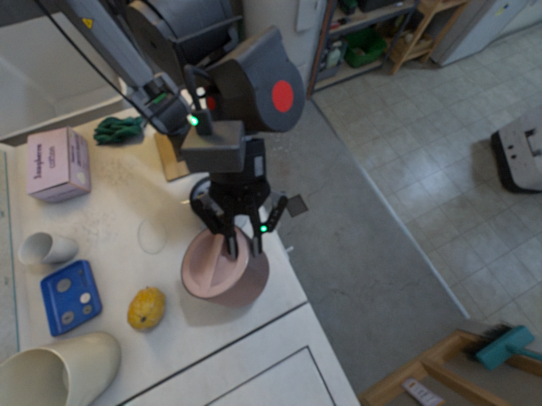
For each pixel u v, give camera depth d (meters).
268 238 0.474
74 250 0.451
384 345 1.188
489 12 1.499
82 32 0.306
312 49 1.219
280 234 1.399
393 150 1.628
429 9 1.440
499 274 1.322
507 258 1.356
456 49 1.741
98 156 0.544
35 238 0.419
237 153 0.145
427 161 1.597
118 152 0.548
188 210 0.495
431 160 1.600
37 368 0.345
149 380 0.384
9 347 0.376
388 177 1.549
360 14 1.408
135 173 0.528
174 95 0.397
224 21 0.172
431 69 1.928
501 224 1.432
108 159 0.541
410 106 1.778
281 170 1.563
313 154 1.611
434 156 1.612
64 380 0.381
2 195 0.477
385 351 1.178
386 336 1.203
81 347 0.334
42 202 0.500
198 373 0.388
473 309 1.253
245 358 0.397
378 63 1.866
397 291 1.284
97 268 0.450
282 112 0.177
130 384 0.382
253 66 0.149
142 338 0.407
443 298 1.273
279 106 0.173
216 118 0.217
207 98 0.216
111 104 0.691
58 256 0.418
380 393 1.083
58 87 1.024
